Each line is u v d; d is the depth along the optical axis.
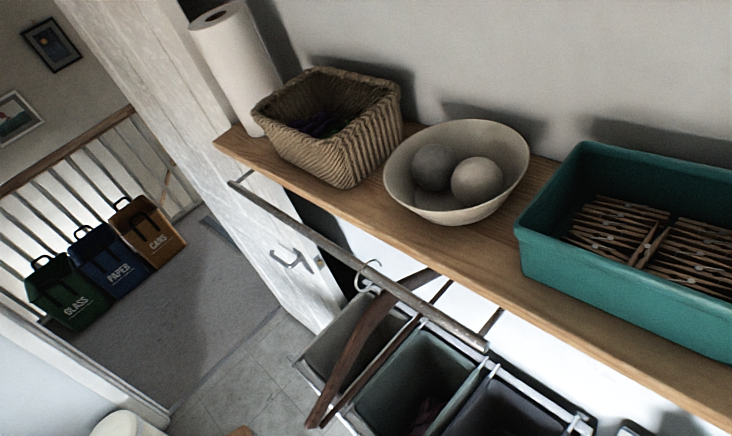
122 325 2.888
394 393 1.349
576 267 0.408
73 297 2.853
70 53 3.487
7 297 3.267
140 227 2.982
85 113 3.709
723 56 0.380
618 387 0.861
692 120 0.433
